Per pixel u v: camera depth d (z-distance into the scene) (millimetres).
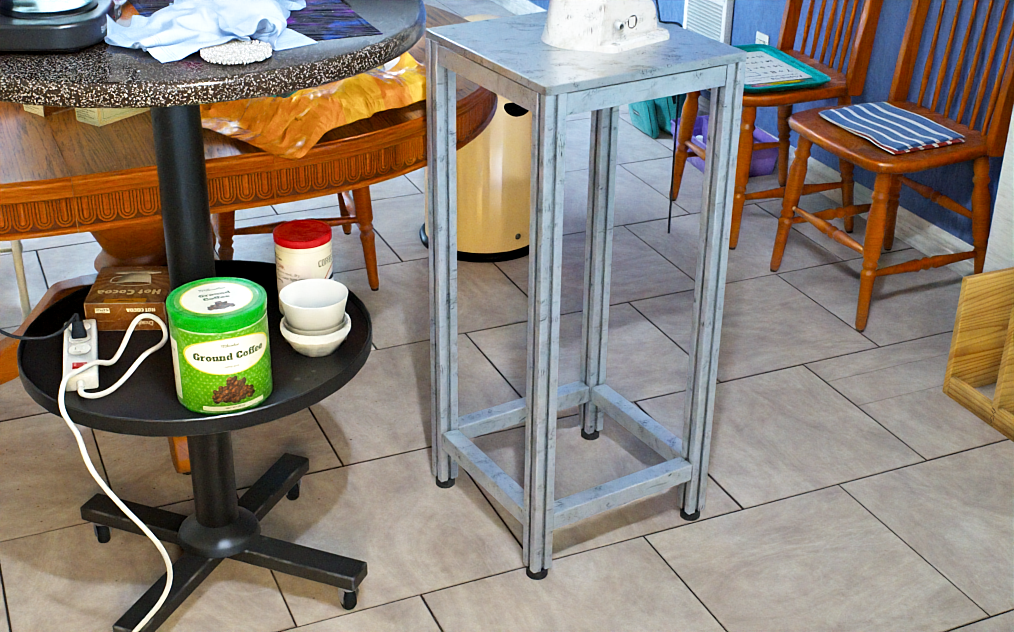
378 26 1939
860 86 3780
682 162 4127
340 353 2241
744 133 3748
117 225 2298
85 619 2392
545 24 2301
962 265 3733
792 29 4074
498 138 3623
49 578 2493
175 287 2200
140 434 2025
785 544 2623
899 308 3554
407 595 2466
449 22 3140
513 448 2916
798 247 3898
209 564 2388
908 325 3467
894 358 3307
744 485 2803
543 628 2391
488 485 2577
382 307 3510
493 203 3705
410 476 2813
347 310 2383
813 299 3595
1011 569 2564
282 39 1857
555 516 2468
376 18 1979
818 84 3746
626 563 2562
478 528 2654
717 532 2655
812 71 3844
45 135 2404
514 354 3294
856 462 2888
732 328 3436
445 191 2487
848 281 3698
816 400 3120
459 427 2728
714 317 2490
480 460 2619
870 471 2857
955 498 2773
